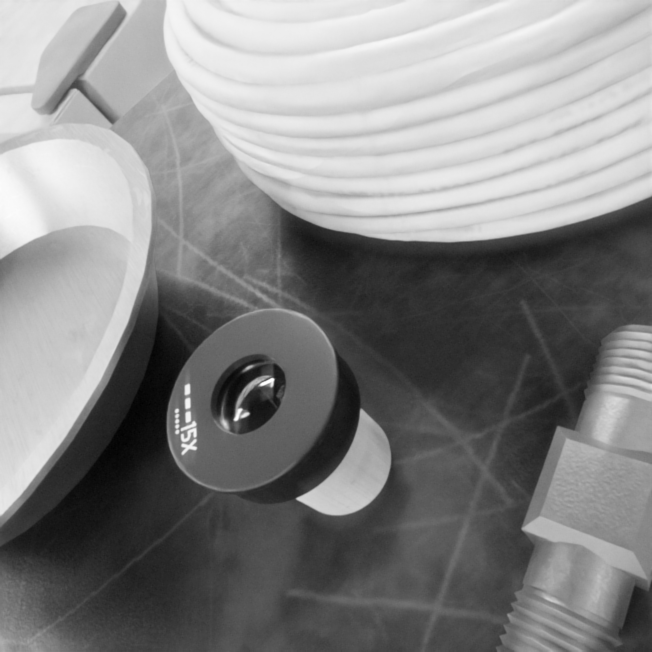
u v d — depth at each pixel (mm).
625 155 116
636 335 103
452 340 137
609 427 98
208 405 105
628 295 124
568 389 120
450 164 119
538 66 102
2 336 192
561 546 93
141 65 442
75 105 405
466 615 108
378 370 142
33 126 405
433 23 108
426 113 110
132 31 431
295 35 122
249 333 109
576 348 124
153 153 234
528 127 111
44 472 117
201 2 146
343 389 99
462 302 141
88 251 195
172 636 131
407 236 146
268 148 139
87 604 145
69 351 174
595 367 109
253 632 124
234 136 147
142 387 173
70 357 172
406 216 137
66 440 118
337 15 118
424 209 131
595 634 86
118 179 169
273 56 128
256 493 98
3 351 188
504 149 115
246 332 109
